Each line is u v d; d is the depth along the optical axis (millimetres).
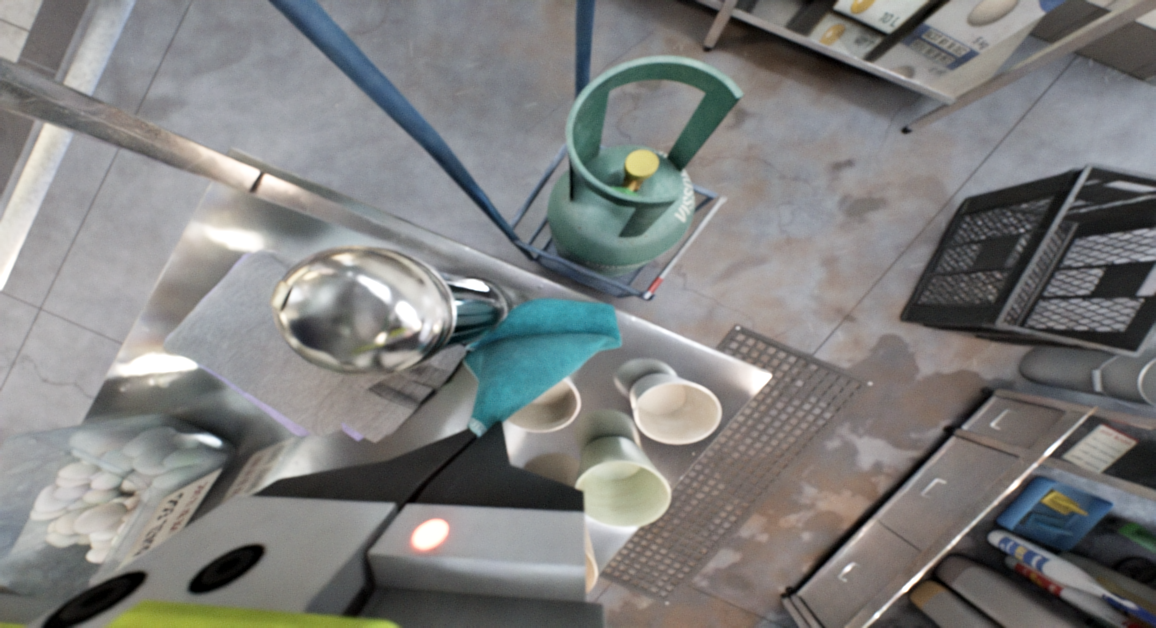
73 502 249
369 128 1065
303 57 1052
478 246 1088
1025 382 1038
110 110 167
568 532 51
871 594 970
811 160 1000
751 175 1015
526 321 224
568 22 995
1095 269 989
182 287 263
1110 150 951
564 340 193
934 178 986
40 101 149
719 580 1176
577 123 361
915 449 1082
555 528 52
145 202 1138
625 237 517
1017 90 947
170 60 1077
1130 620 734
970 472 956
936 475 1018
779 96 985
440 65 1030
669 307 1075
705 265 1053
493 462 79
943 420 1066
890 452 1088
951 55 817
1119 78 929
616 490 244
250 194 251
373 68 216
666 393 246
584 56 419
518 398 134
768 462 1113
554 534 51
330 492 65
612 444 236
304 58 1052
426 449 89
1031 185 844
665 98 1004
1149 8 563
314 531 53
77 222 1161
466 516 56
